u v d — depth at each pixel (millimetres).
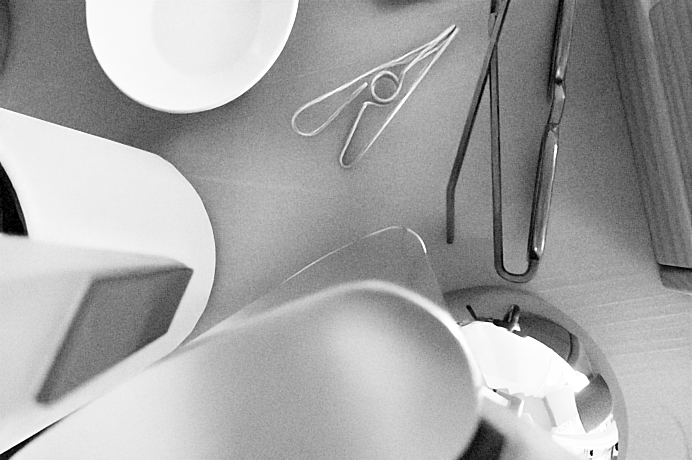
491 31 137
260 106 180
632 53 140
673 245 136
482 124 161
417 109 166
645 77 135
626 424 123
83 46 200
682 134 124
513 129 158
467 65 162
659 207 140
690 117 119
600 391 119
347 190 172
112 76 168
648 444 148
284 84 178
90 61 199
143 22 182
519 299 143
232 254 182
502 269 130
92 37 170
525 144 157
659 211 140
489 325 132
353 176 171
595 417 114
